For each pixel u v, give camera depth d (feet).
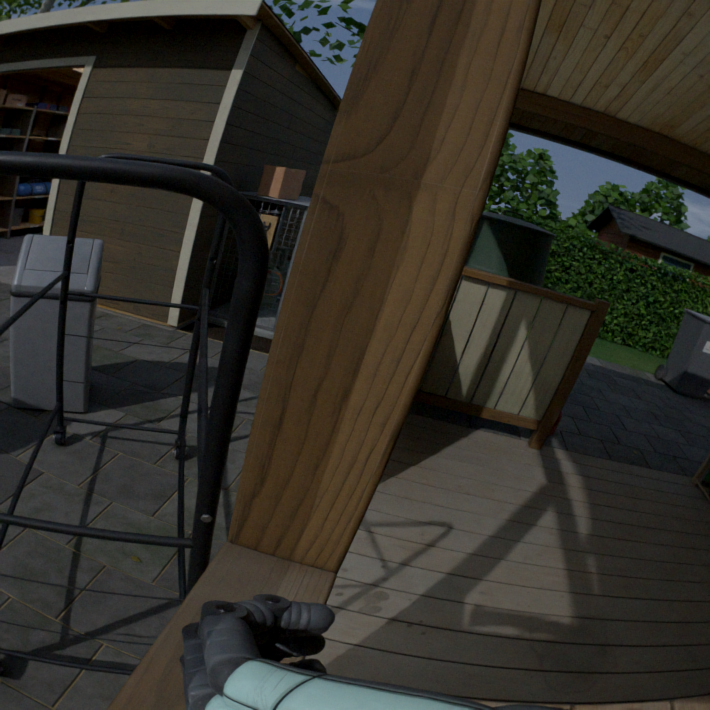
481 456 8.223
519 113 7.945
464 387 8.809
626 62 5.027
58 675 2.677
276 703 0.275
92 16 7.748
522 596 4.903
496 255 8.652
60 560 4.028
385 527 5.901
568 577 5.312
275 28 8.785
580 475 8.138
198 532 2.091
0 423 5.895
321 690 0.284
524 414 8.760
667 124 6.255
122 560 4.324
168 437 6.809
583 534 6.319
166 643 0.830
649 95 5.648
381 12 0.751
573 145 8.414
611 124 6.786
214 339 11.035
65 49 9.137
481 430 9.247
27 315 5.850
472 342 8.520
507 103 0.778
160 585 4.153
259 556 1.189
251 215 1.565
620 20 4.138
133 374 8.411
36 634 3.022
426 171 0.849
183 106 9.255
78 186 4.712
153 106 9.353
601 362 16.549
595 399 12.415
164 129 9.492
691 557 5.854
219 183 1.505
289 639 0.547
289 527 1.168
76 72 14.115
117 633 3.383
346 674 3.522
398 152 0.846
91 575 3.984
